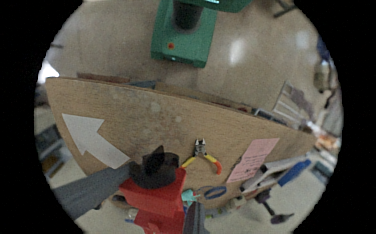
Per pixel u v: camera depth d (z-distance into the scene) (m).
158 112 0.101
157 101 0.095
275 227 0.267
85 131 0.097
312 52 0.707
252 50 0.720
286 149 0.199
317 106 1.297
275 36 0.644
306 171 0.791
